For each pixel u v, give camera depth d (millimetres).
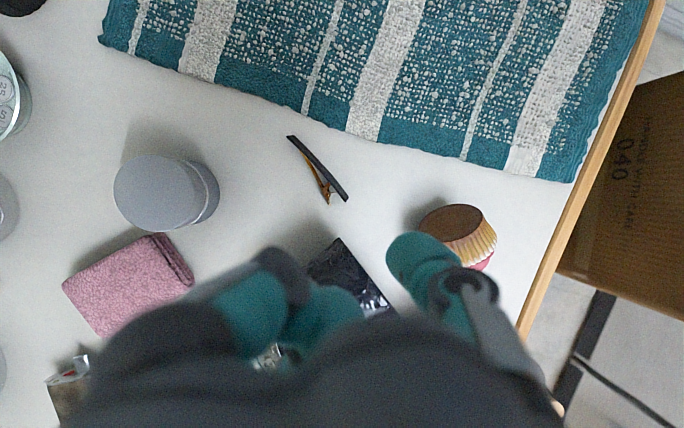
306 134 288
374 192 298
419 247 124
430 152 292
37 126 280
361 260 307
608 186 537
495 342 80
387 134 285
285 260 97
